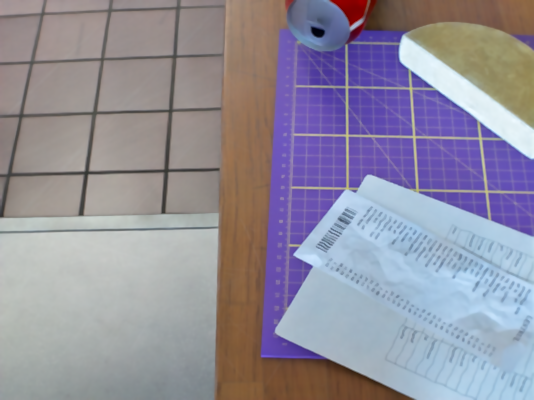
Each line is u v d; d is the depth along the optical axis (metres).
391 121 0.726
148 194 1.841
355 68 0.761
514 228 0.663
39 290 1.716
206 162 1.884
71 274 1.735
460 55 0.725
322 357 0.609
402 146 0.711
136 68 2.048
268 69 0.767
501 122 0.702
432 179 0.691
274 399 0.594
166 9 2.160
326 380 0.601
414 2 0.811
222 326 0.627
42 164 1.895
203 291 1.705
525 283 0.634
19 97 2.009
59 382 1.603
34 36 2.123
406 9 0.806
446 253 0.651
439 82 0.735
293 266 0.650
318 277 0.643
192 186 1.849
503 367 0.597
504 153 0.704
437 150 0.707
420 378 0.597
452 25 0.746
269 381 0.602
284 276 0.645
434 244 0.656
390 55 0.769
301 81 0.754
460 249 0.652
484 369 0.598
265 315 0.628
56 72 2.050
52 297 1.706
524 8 0.804
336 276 0.642
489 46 0.731
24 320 1.679
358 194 0.684
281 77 0.757
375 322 0.621
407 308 0.626
